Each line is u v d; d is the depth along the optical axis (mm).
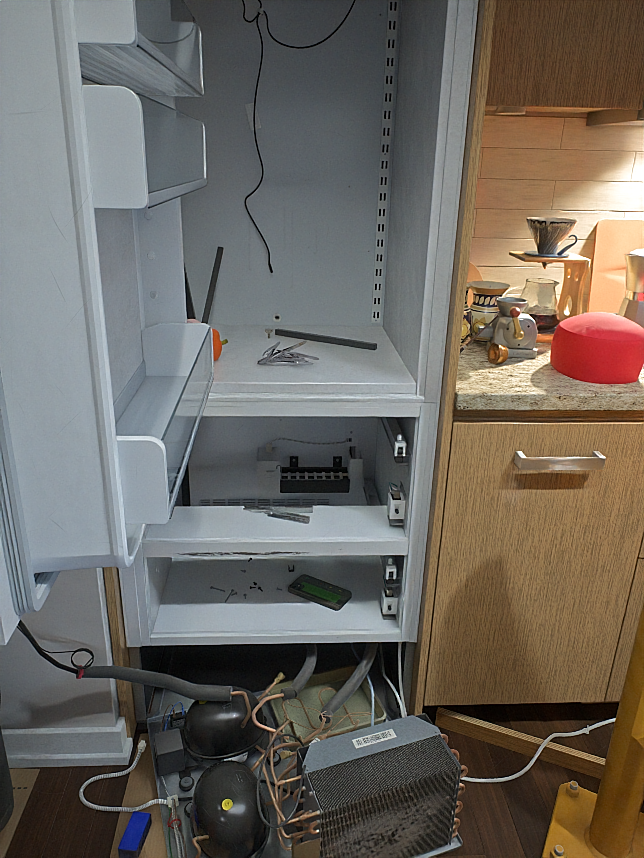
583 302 1919
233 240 1730
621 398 1332
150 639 1559
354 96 1619
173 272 1099
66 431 640
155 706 1736
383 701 1770
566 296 1745
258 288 1779
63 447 645
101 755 1566
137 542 754
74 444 646
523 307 1525
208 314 1658
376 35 1573
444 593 1505
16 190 557
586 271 1640
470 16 1118
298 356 1442
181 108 1609
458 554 1468
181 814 1438
